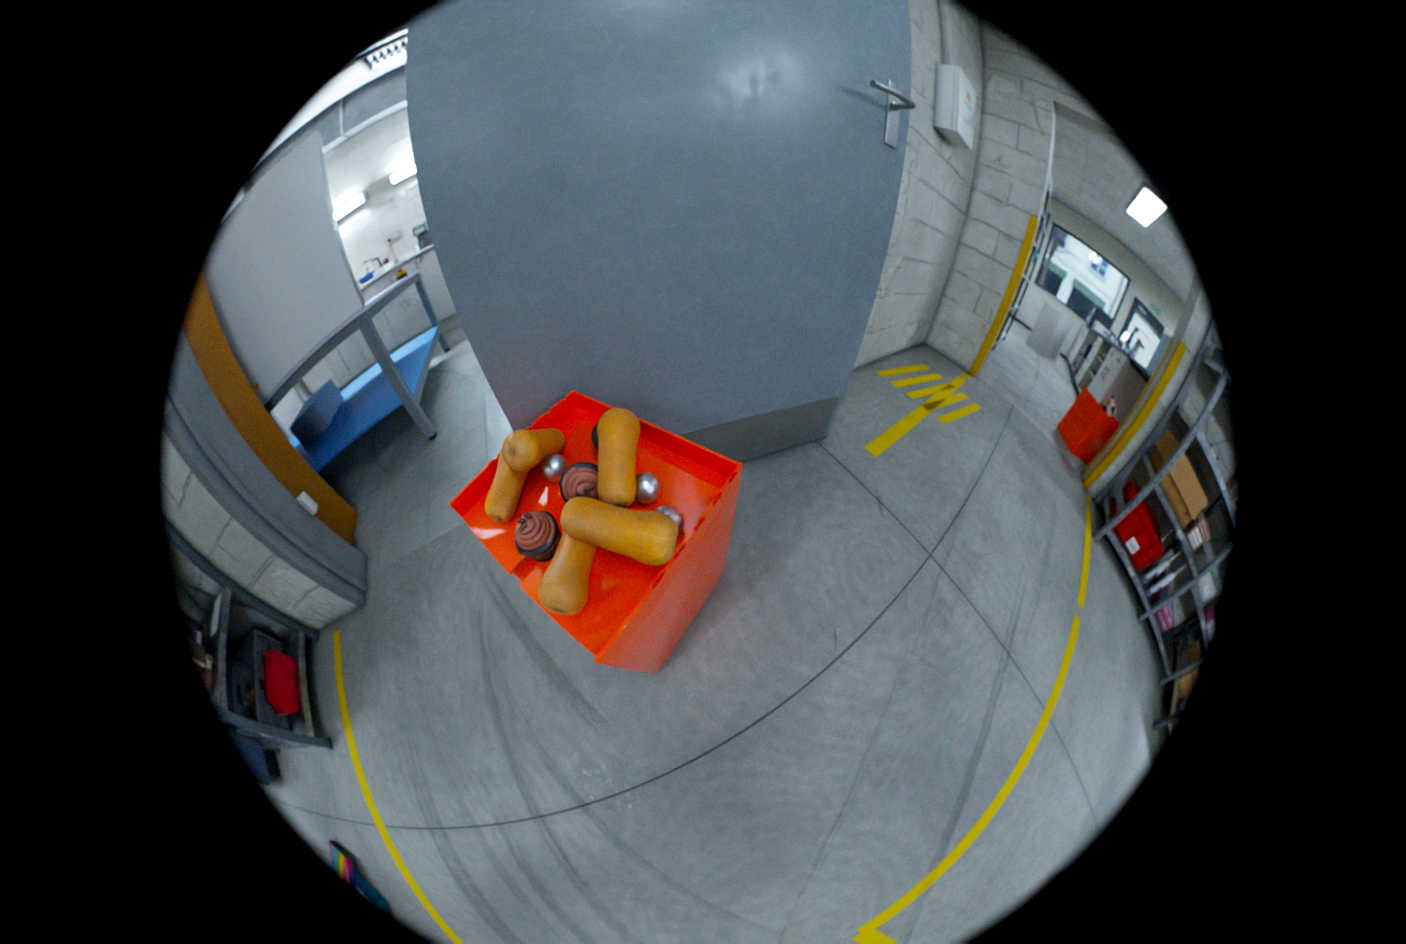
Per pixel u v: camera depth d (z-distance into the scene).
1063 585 0.560
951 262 1.159
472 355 1.590
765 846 0.301
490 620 0.631
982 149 0.473
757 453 0.944
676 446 0.458
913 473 0.930
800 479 0.919
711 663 0.599
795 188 0.370
